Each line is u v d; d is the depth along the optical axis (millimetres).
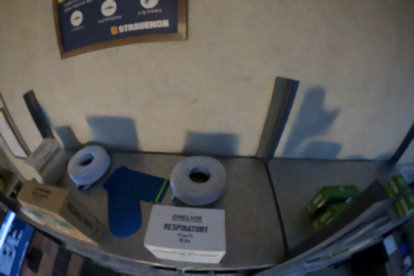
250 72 426
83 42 342
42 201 238
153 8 304
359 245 508
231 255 363
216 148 622
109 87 459
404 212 331
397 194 402
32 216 317
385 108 433
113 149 642
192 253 277
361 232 193
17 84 394
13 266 435
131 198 470
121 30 336
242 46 378
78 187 470
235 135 578
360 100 436
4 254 402
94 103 495
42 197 245
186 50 392
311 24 309
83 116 530
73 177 459
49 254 769
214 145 612
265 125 528
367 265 925
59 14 262
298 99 469
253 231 412
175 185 453
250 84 451
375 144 569
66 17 276
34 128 564
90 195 466
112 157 603
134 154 621
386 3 164
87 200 450
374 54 310
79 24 302
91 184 499
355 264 1368
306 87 439
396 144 555
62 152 511
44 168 421
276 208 487
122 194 477
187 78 446
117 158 600
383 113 450
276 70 415
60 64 383
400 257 707
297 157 642
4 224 499
